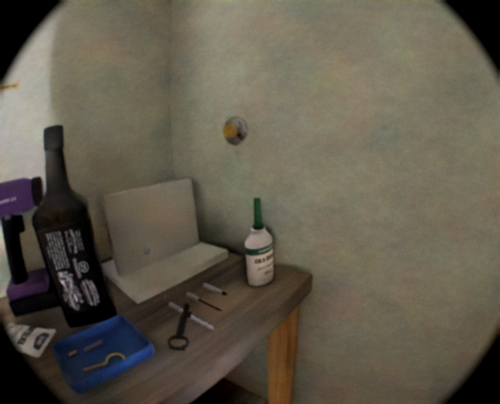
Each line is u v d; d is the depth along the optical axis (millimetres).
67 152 402
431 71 253
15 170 306
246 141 481
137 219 401
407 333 352
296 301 367
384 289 373
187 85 545
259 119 452
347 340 435
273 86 418
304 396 546
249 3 395
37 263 354
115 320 268
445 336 302
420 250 325
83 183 442
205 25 473
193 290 375
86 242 259
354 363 433
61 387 144
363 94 330
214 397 564
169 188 451
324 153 394
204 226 610
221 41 459
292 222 459
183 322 281
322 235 428
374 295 386
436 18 212
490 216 240
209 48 482
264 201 487
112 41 425
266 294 358
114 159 498
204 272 434
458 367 278
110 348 226
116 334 253
